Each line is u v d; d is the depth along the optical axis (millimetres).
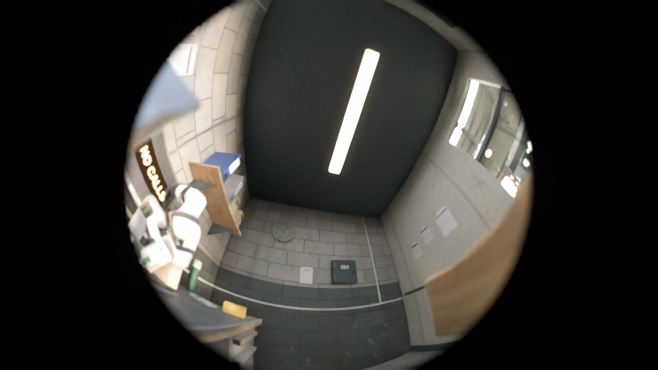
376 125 1431
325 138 1525
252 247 1427
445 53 726
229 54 565
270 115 1320
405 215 1773
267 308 918
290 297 1097
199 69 387
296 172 1791
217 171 679
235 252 1287
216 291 820
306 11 590
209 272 842
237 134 1261
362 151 1633
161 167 325
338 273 1387
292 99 1236
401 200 1936
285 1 450
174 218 243
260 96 1174
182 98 94
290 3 483
